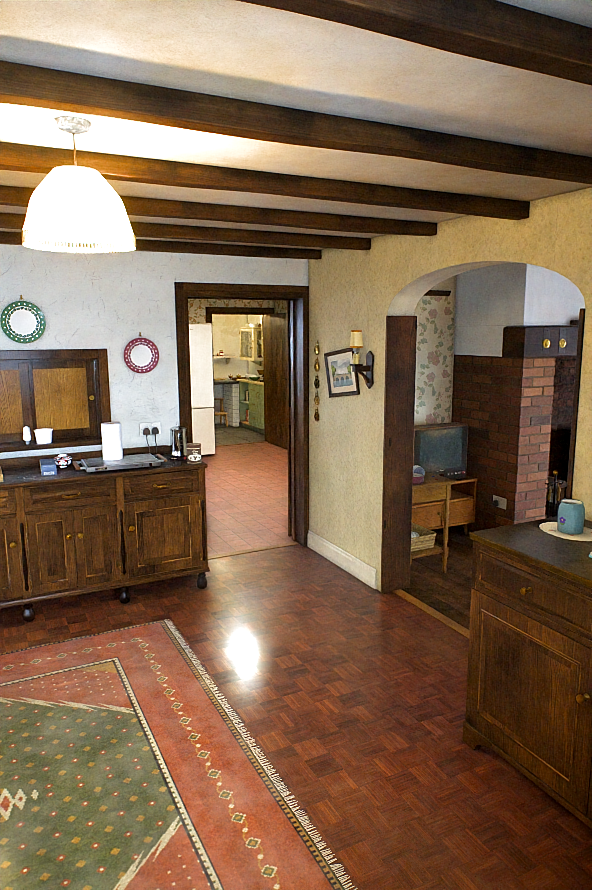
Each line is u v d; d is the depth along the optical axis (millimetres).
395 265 3837
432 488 4432
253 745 2702
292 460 5194
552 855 2132
